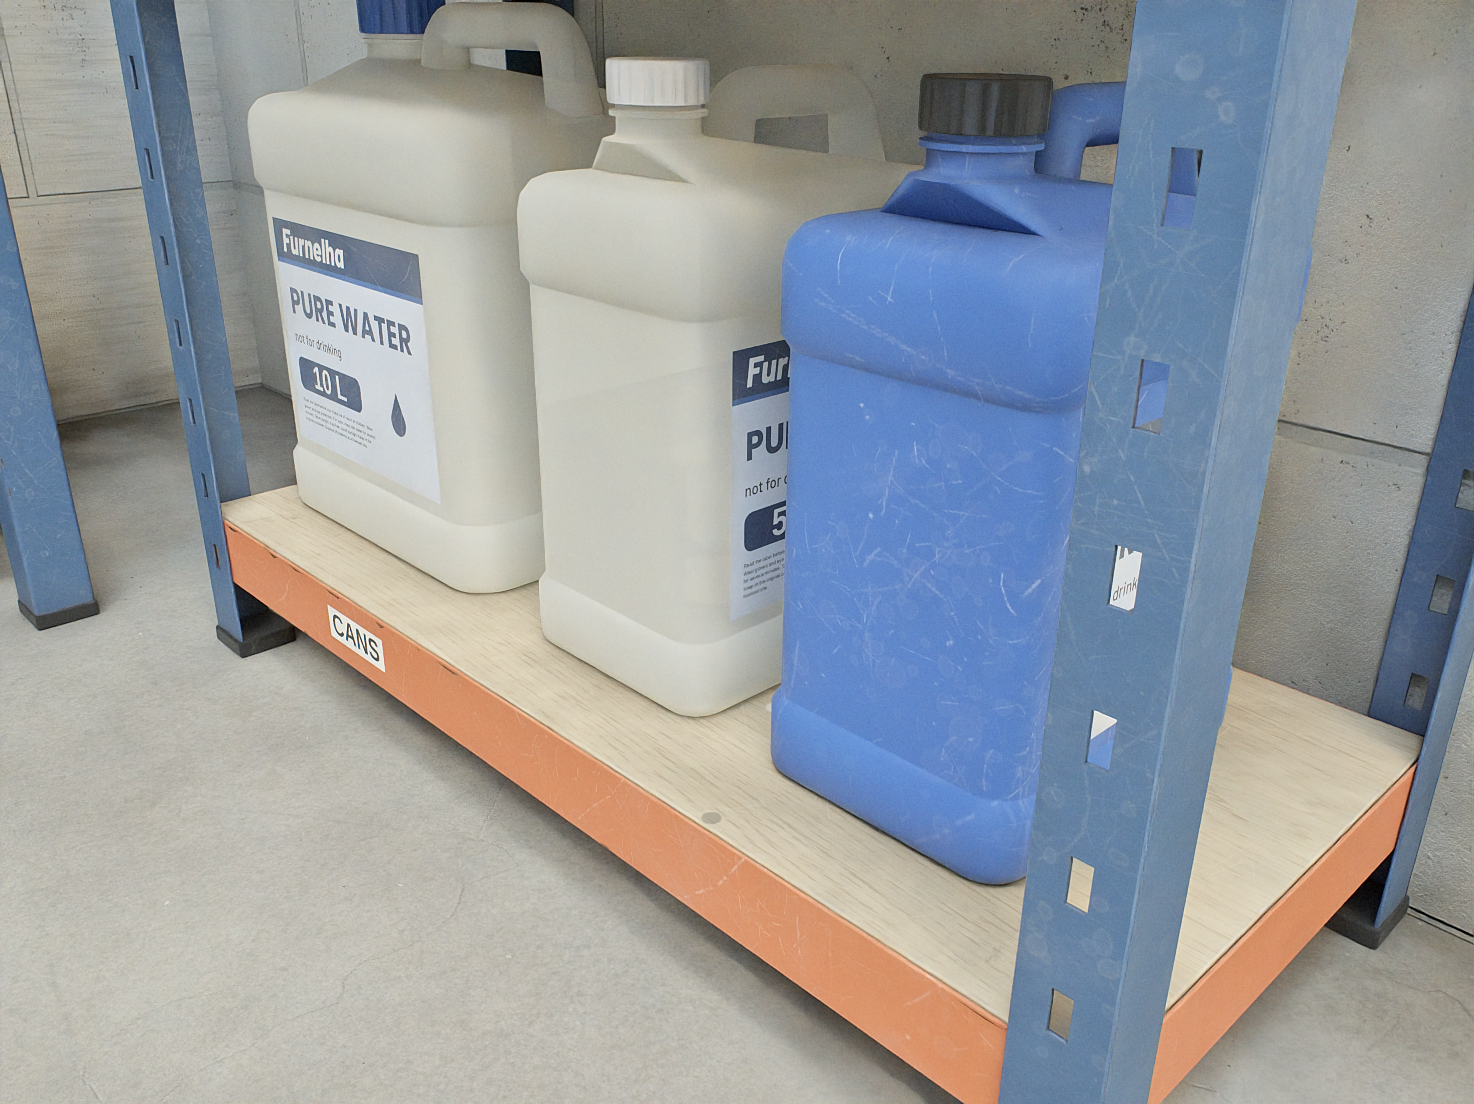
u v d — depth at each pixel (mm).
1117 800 353
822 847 501
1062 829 371
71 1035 538
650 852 545
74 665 837
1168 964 395
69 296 1282
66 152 1241
